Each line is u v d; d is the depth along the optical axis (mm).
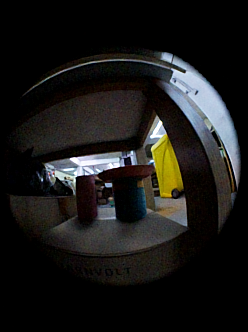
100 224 179
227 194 60
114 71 177
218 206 56
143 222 165
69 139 513
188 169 126
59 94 162
